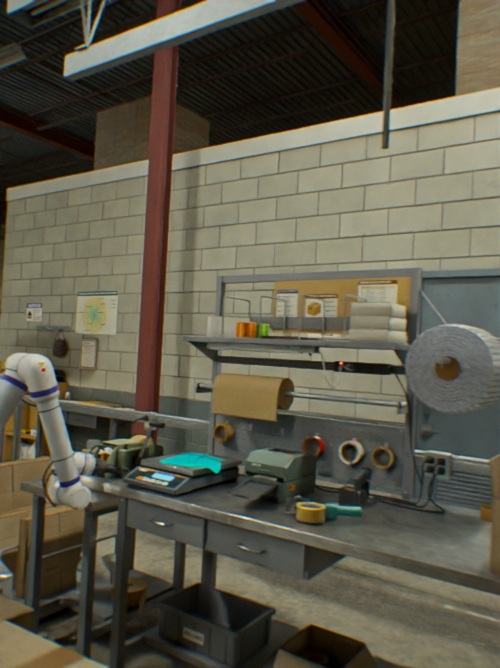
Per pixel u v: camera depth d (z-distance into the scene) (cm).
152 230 513.8
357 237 451.1
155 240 511.0
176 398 547.7
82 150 1347.7
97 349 613.8
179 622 249.8
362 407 440.5
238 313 512.4
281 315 285.3
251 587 363.0
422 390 211.7
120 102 1122.1
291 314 282.1
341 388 451.4
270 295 493.5
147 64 980.0
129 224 597.1
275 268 492.1
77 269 640.2
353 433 260.1
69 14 845.3
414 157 427.9
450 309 407.5
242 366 506.1
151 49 192.5
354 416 444.4
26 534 311.5
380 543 184.3
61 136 1298.4
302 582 375.0
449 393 206.2
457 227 407.4
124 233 600.6
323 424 268.8
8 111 1186.2
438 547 183.2
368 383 438.9
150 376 519.0
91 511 257.2
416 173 426.3
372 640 302.7
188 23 181.0
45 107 1175.6
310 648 243.7
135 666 267.0
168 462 250.6
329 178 467.3
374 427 254.6
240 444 294.9
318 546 188.6
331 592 361.4
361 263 447.4
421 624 323.8
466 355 204.2
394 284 253.1
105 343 607.9
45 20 315.0
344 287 266.8
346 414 447.7
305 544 191.4
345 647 234.9
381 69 920.8
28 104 1168.0
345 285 266.5
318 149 474.6
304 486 238.0
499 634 316.5
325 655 236.4
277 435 282.7
